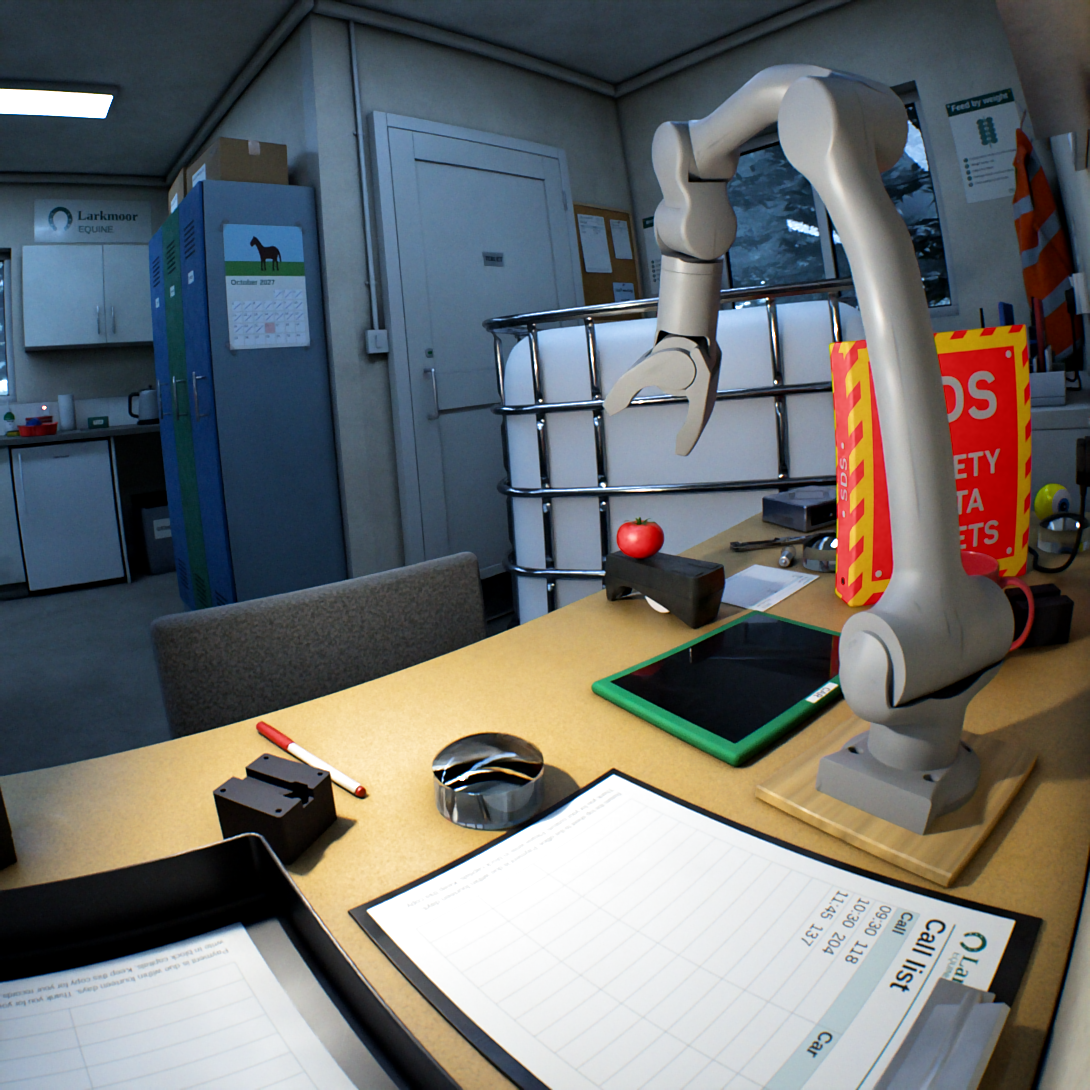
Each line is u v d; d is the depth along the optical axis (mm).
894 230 325
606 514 1466
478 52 2758
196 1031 195
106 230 3993
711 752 401
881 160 347
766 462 1308
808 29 2352
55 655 2316
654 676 529
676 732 437
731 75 2728
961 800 246
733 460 1344
